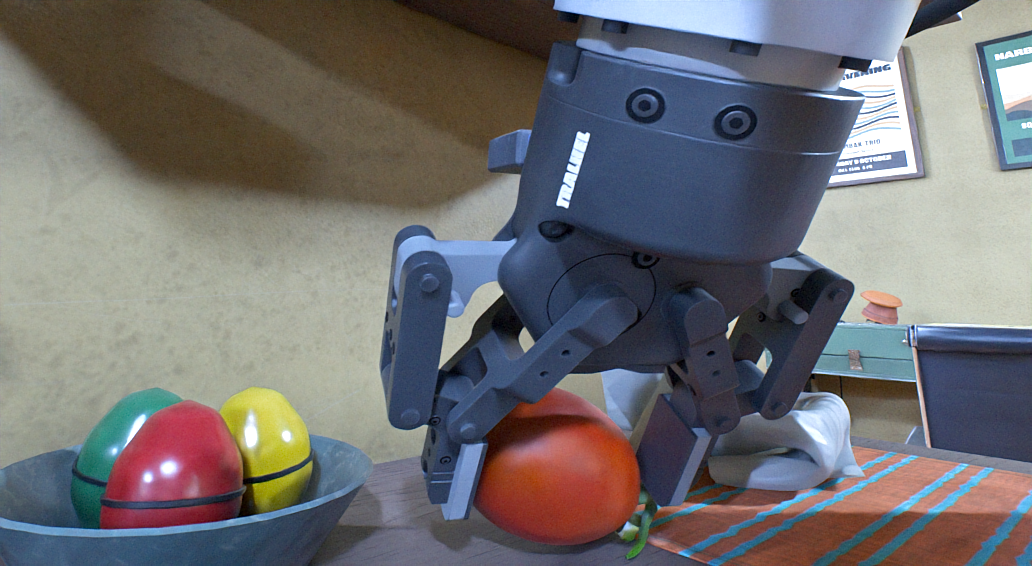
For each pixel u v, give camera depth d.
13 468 0.207
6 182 0.248
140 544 0.152
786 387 0.196
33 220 0.252
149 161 0.285
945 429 1.071
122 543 0.152
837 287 0.183
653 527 0.240
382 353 0.184
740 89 0.123
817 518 0.253
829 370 2.066
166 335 0.277
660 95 0.128
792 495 0.284
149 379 0.269
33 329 0.245
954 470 0.331
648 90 0.129
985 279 2.160
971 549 0.223
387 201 0.370
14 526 0.155
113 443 0.203
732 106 0.124
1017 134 2.153
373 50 0.383
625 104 0.133
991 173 2.199
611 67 0.134
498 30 0.438
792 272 0.187
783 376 0.193
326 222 0.340
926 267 2.292
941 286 2.248
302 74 0.347
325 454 0.249
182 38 0.306
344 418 0.327
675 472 0.205
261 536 0.165
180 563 0.157
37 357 0.245
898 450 0.379
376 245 0.359
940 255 2.267
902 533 0.238
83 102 0.272
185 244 0.289
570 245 0.159
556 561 0.209
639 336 0.176
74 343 0.254
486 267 0.164
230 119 0.315
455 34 0.434
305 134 0.342
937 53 2.385
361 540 0.225
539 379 0.167
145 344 0.271
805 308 0.187
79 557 0.153
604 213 0.140
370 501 0.268
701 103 0.125
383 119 0.379
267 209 0.319
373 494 0.277
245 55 0.326
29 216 0.251
